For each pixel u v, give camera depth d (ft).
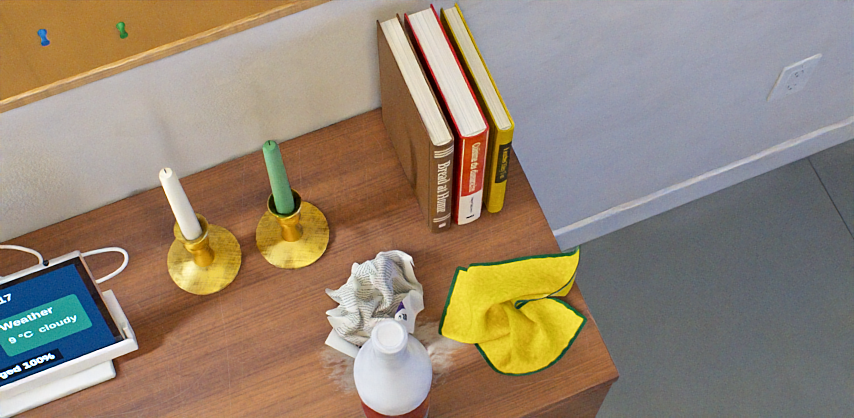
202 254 4.836
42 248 4.983
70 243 4.993
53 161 4.643
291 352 4.825
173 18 4.078
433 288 4.936
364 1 4.521
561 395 4.771
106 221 5.032
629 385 7.555
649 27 5.641
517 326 4.807
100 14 3.907
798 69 6.784
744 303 7.771
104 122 4.546
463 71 4.444
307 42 4.612
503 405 4.753
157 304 4.896
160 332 4.851
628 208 7.659
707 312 7.744
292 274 4.952
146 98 4.516
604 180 7.175
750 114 7.168
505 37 5.185
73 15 3.859
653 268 7.856
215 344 4.834
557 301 4.890
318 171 5.131
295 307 4.898
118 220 5.034
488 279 4.919
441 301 4.915
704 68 6.308
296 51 4.637
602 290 7.793
